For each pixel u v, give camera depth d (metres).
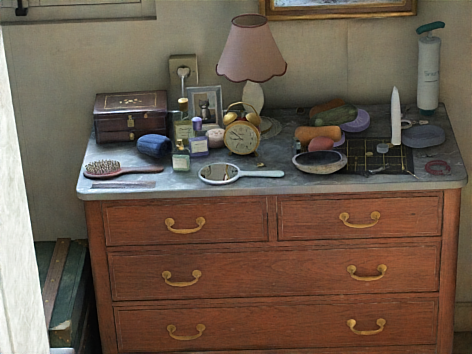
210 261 3.287
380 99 3.578
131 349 3.439
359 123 3.383
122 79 3.554
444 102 3.581
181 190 3.157
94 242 3.260
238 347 3.436
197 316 3.378
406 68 3.527
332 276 3.307
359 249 3.262
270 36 3.300
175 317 3.381
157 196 3.166
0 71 0.994
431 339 3.410
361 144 3.334
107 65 3.533
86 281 3.584
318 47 3.497
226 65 3.308
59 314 3.317
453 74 3.535
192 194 3.161
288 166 3.244
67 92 3.577
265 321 3.385
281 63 3.326
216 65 3.371
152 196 3.166
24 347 1.053
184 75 3.464
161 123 3.379
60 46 3.504
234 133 3.261
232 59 3.292
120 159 3.324
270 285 3.324
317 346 3.431
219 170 3.220
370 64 3.522
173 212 3.210
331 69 3.531
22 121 3.627
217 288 3.331
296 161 3.186
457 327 3.971
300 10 3.420
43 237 3.831
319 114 3.340
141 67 3.535
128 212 3.212
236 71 3.287
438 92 3.462
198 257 3.280
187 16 3.454
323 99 3.580
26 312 1.066
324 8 3.410
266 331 3.402
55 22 3.480
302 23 3.461
